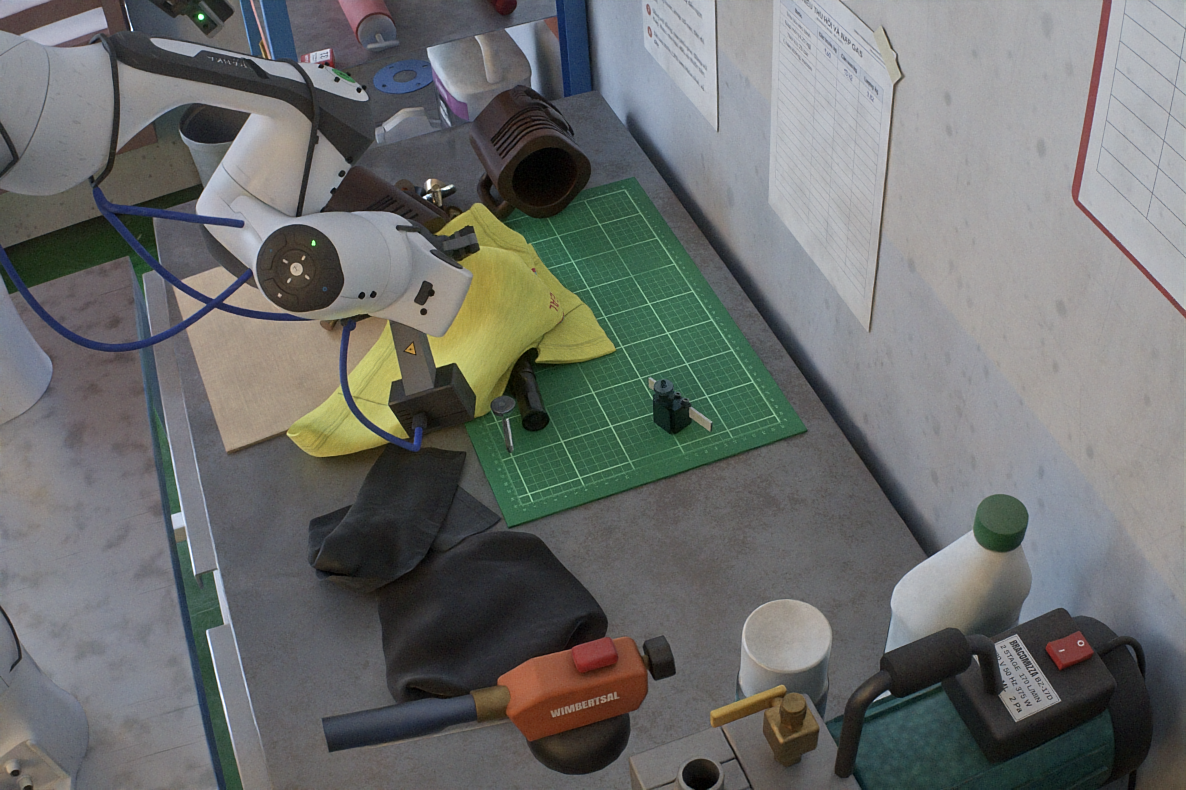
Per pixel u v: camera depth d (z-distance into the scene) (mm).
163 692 1240
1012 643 792
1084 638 784
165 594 1327
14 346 1499
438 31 1756
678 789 761
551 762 823
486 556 1167
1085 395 879
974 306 998
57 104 851
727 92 1356
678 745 787
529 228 1508
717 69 1362
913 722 795
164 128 2967
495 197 1559
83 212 3025
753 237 1416
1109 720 795
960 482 1110
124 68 889
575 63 1785
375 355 1352
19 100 824
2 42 821
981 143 913
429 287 1132
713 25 1328
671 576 1158
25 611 1314
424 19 1783
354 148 1048
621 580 1158
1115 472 868
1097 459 886
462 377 1196
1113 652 812
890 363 1179
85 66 875
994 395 1008
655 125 1619
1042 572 1009
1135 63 630
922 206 1031
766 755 778
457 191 1572
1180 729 857
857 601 1127
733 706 762
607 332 1378
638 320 1389
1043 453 959
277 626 1138
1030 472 986
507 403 1222
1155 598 855
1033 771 781
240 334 1408
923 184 1017
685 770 763
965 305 1012
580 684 791
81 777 1169
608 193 1547
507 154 1455
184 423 1379
